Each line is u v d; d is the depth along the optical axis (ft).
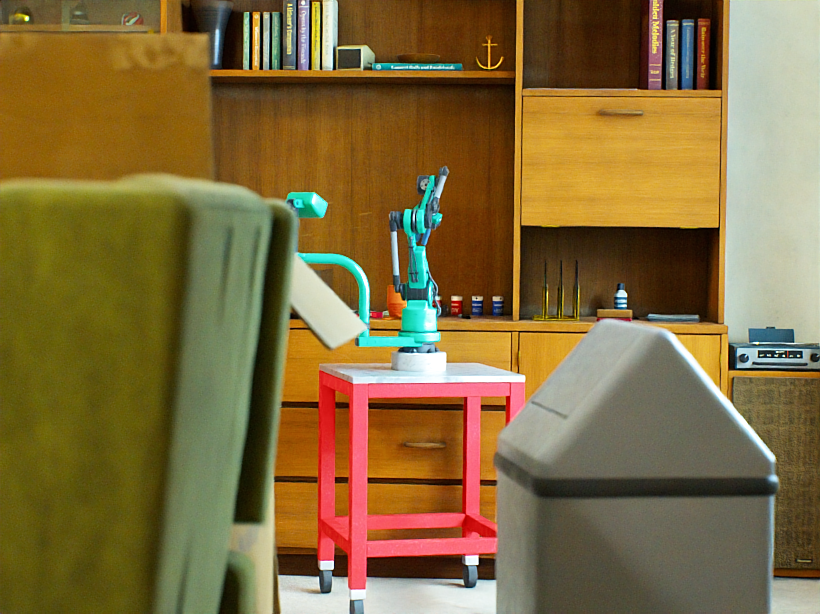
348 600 16.005
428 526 16.469
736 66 17.996
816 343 17.279
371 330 16.791
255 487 7.810
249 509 7.809
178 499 6.087
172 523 5.608
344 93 18.180
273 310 7.771
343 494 16.870
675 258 18.043
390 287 17.053
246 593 7.709
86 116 8.065
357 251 18.242
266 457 7.818
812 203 18.008
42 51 8.001
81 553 5.517
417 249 15.574
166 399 5.499
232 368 6.737
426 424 16.792
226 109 18.263
